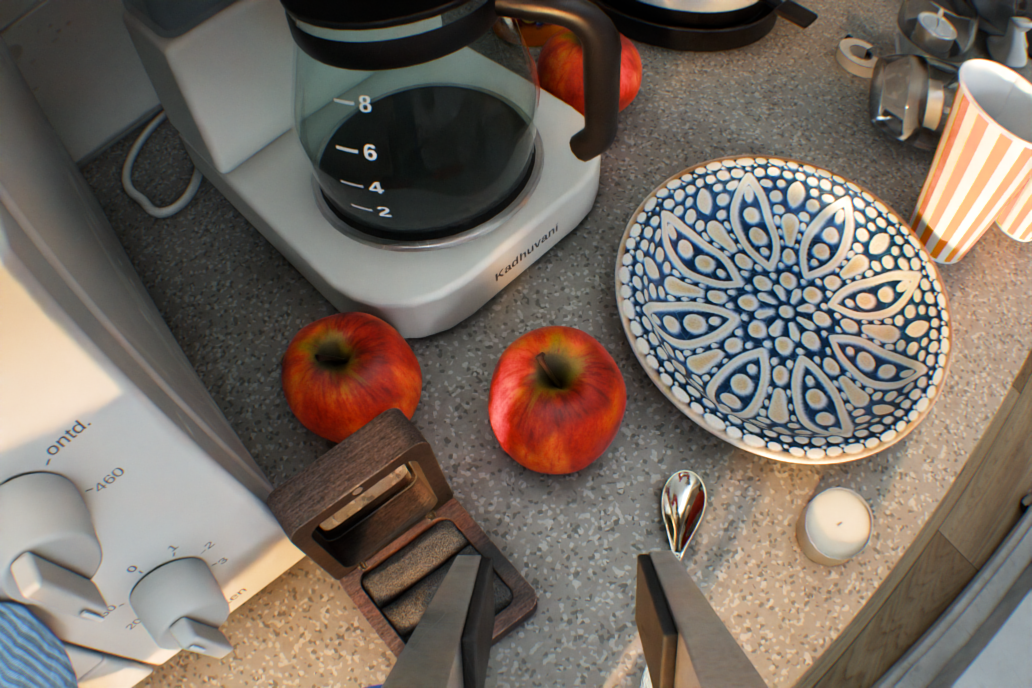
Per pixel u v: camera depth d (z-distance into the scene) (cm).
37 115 31.9
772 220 42.2
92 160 49.3
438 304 36.7
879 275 39.6
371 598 30.5
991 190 33.5
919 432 35.5
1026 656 80.8
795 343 38.0
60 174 28.7
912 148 46.4
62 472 16.8
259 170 41.3
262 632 31.8
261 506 26.3
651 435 36.4
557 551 33.6
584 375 31.9
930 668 91.5
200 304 41.6
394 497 32.4
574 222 41.6
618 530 34.0
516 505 34.9
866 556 32.3
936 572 113.6
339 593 32.8
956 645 92.8
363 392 32.1
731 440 32.9
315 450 36.6
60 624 20.9
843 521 32.0
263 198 40.1
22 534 14.4
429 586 30.5
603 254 42.1
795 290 39.7
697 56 51.4
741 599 31.8
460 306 38.0
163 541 22.7
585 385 31.7
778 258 40.9
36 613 19.4
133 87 48.2
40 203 18.4
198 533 24.1
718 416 33.5
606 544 33.7
